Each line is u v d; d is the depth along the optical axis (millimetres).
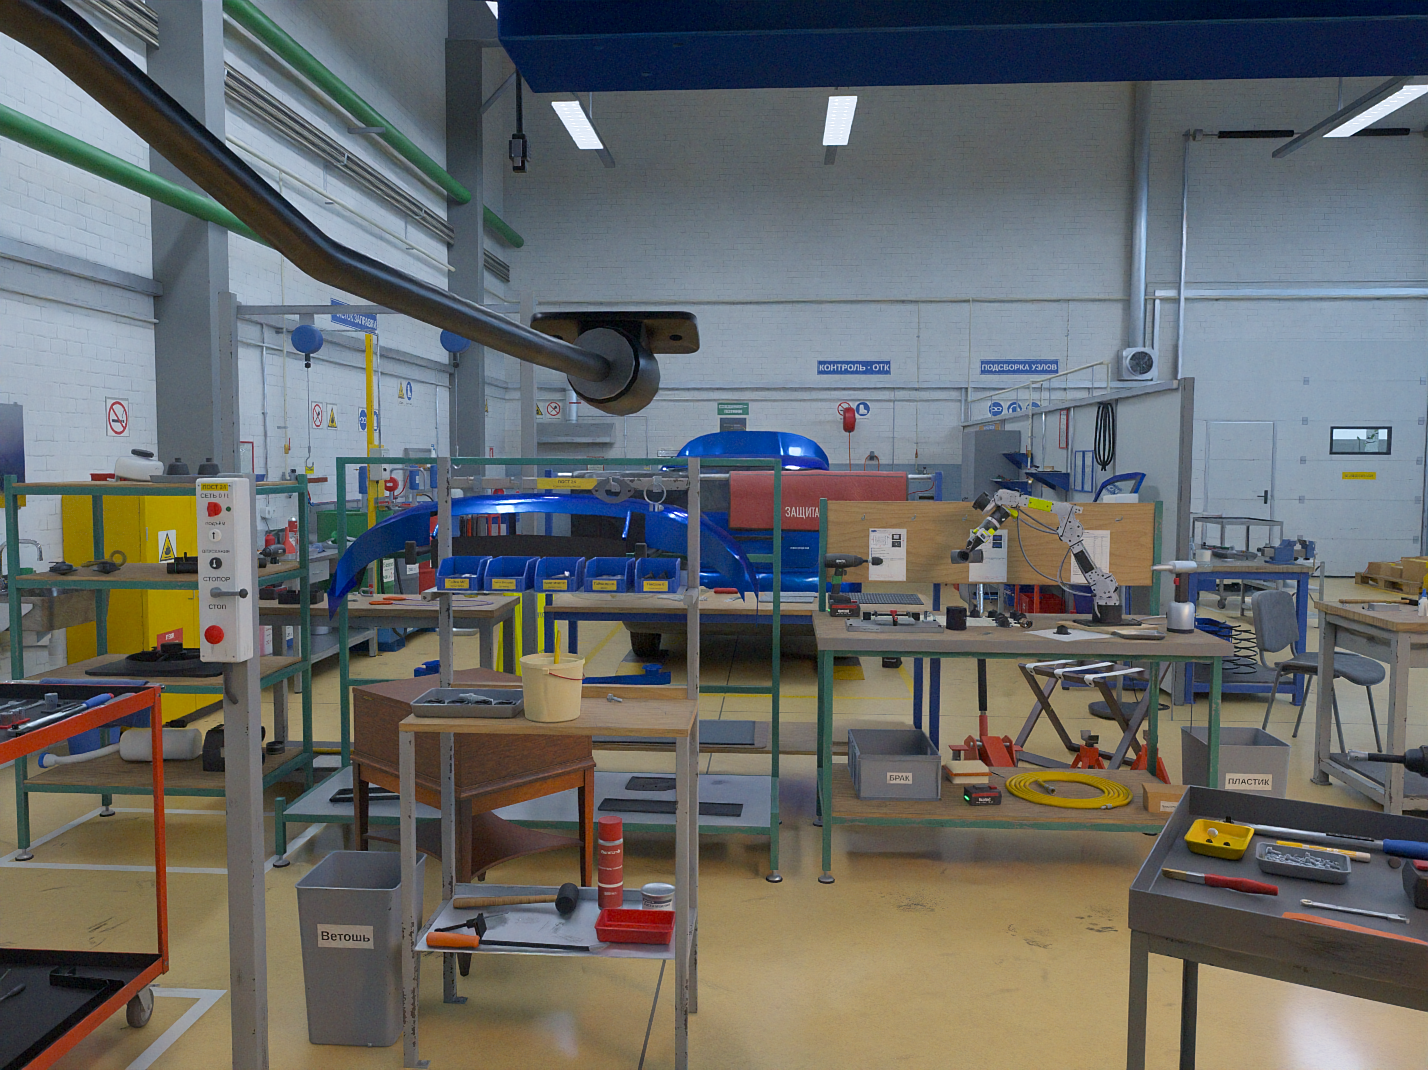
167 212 6613
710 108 14768
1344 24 781
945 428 14827
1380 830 1976
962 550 4242
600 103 14866
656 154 14858
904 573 4527
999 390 14744
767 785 4470
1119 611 4097
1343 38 807
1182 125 14359
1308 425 14370
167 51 6549
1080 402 8933
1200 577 6888
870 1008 3065
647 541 4205
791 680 7617
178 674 4169
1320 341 14290
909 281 14733
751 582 4230
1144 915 1609
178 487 4045
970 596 10580
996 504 4291
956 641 3861
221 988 3166
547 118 14929
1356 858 1885
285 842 4128
